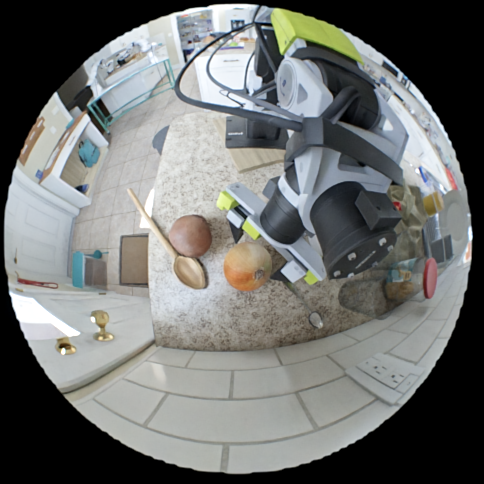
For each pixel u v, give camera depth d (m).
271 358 0.229
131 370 0.154
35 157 0.409
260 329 0.286
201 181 0.352
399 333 0.151
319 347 0.233
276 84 0.093
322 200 0.098
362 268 0.098
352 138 0.053
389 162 0.061
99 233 1.288
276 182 0.167
